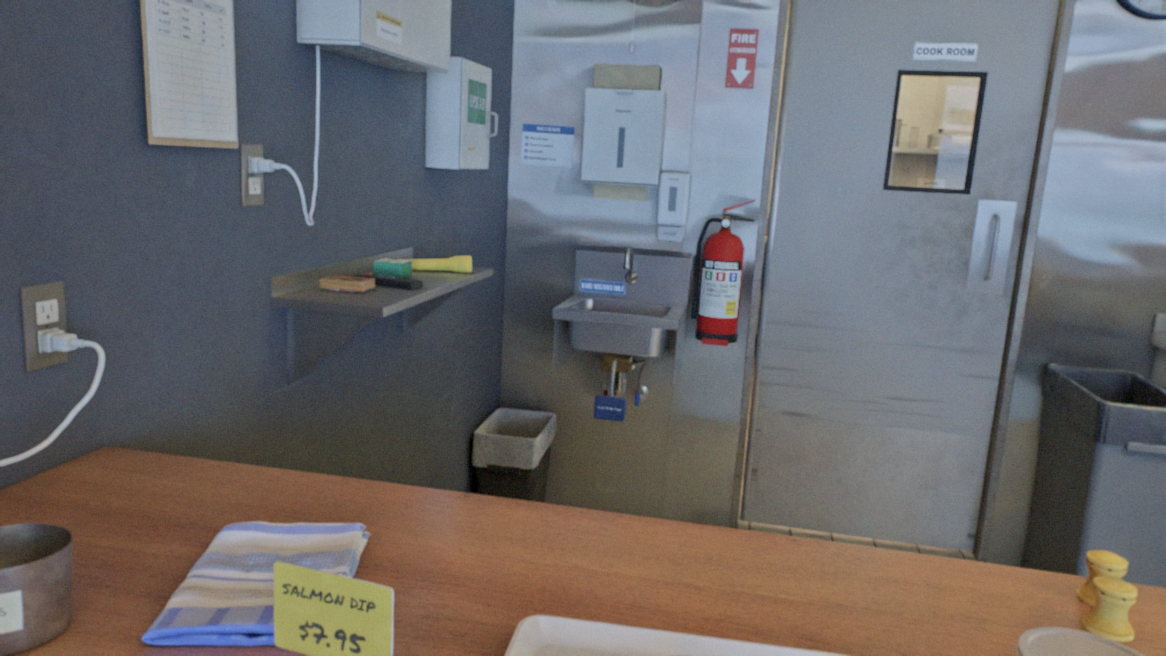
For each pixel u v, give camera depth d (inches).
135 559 38.19
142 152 52.95
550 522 44.27
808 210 123.40
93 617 33.50
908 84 253.58
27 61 44.40
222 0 58.17
